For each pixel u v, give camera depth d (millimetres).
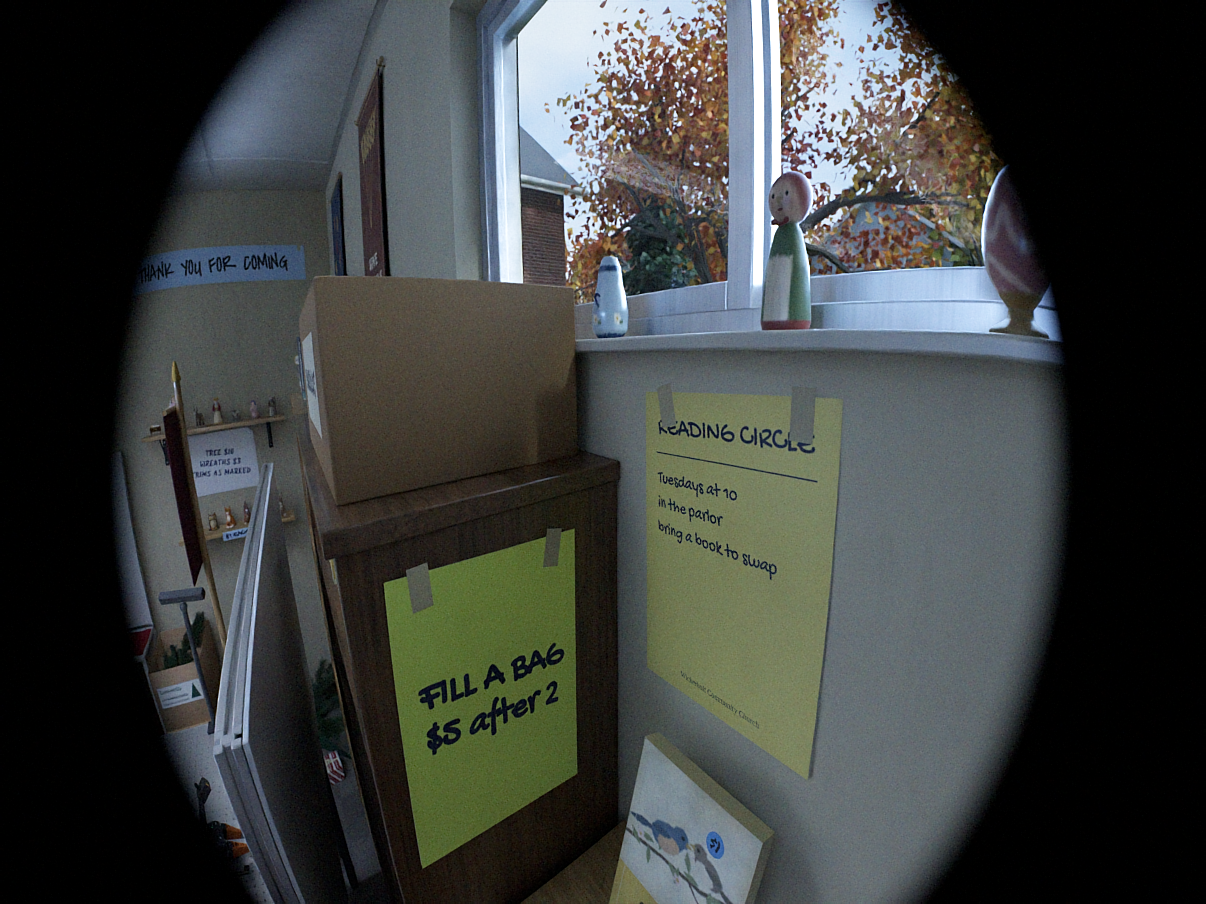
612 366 484
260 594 624
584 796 540
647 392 443
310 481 440
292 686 847
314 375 413
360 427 366
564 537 460
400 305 372
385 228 1250
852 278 359
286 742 590
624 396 473
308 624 2712
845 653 307
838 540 304
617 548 518
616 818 589
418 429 398
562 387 492
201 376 2166
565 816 523
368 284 353
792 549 333
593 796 551
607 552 505
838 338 268
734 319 414
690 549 421
